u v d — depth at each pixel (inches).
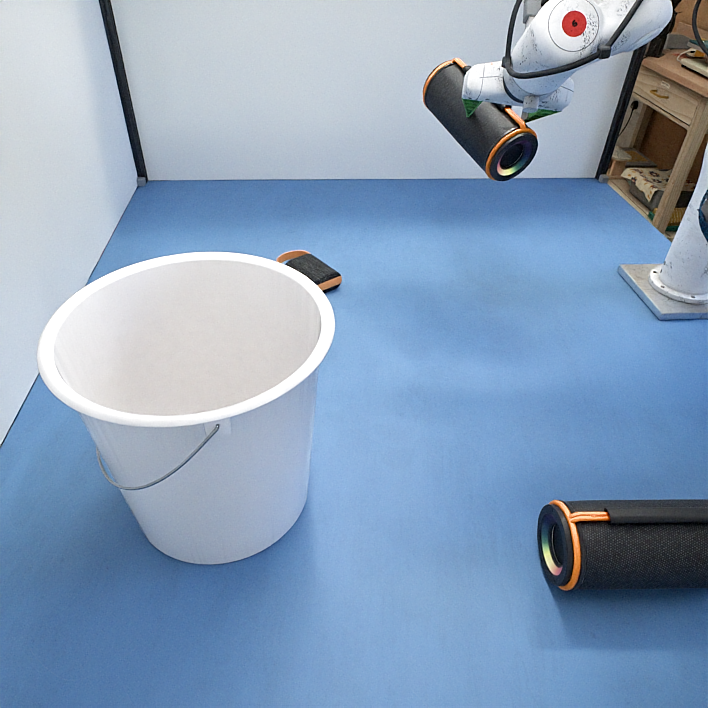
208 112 54.21
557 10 23.12
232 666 21.78
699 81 92.26
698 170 122.75
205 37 50.21
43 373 19.14
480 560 25.60
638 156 137.32
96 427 19.52
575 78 55.19
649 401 34.16
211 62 51.51
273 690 21.17
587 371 36.19
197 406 30.07
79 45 42.69
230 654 22.13
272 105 54.32
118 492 27.90
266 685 21.30
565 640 22.92
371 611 23.62
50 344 20.50
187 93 52.98
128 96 52.01
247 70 52.19
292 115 55.06
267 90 53.43
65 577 24.39
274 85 53.21
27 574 24.45
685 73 96.45
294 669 21.77
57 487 28.02
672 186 98.93
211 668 21.71
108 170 48.22
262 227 50.45
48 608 23.32
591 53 23.62
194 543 23.64
